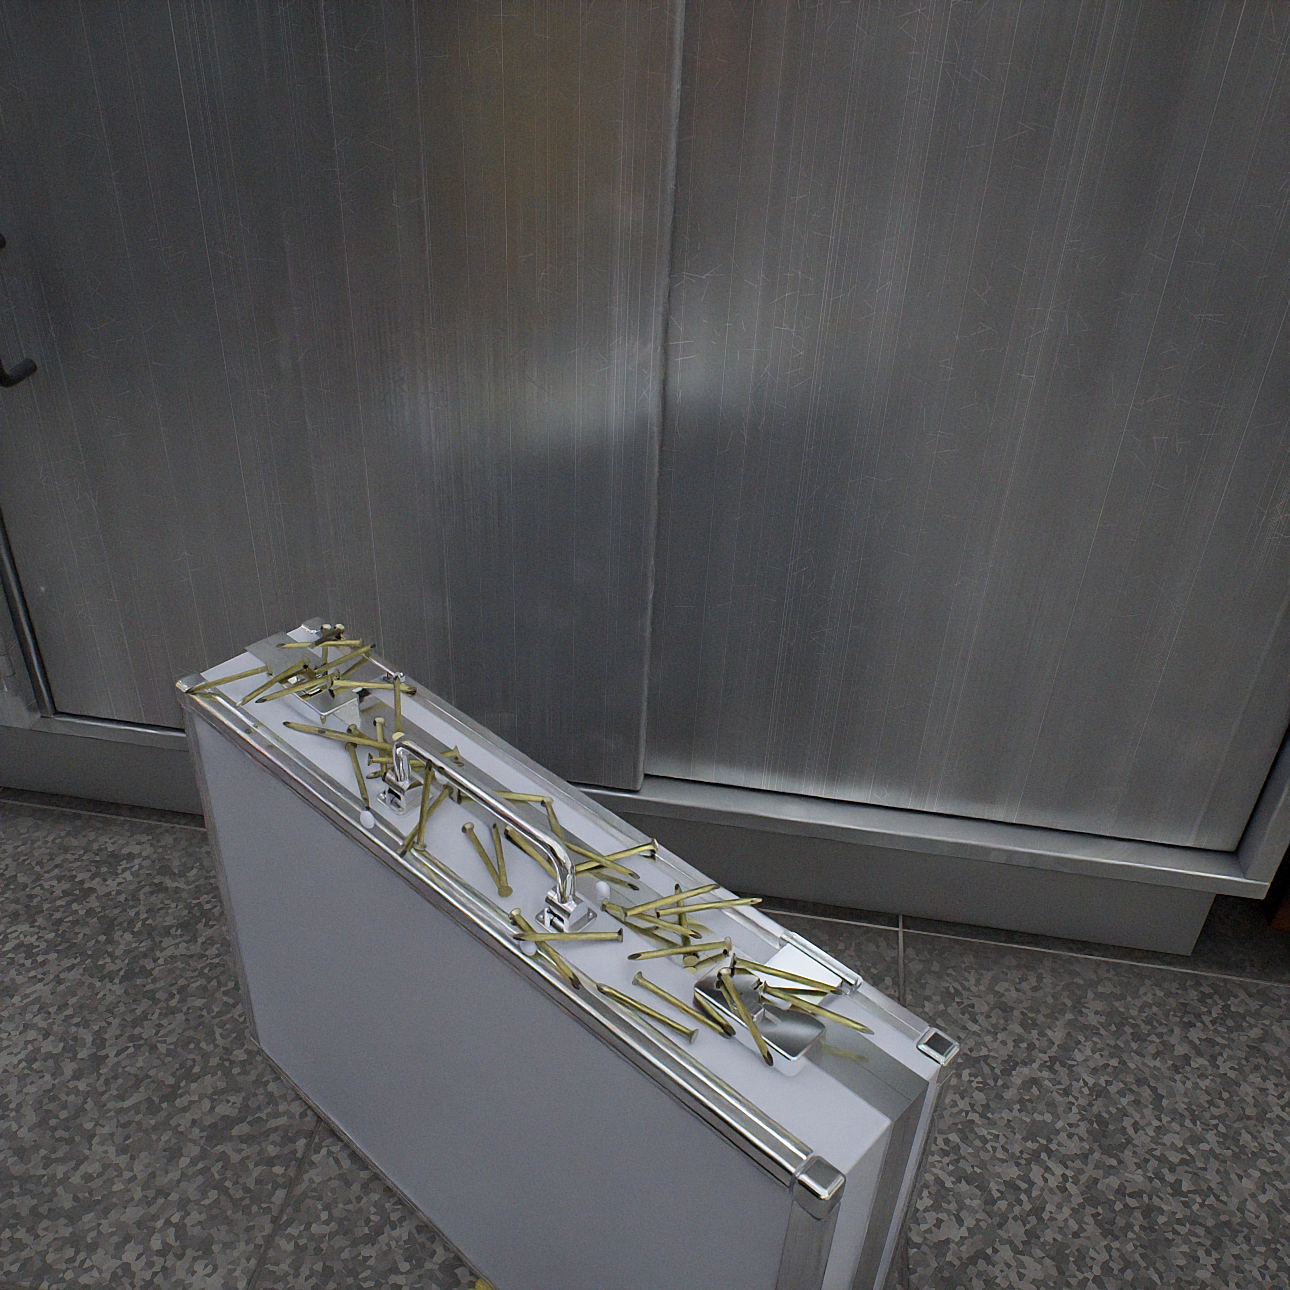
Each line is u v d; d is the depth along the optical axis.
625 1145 0.575
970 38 0.679
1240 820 0.942
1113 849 0.964
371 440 0.851
